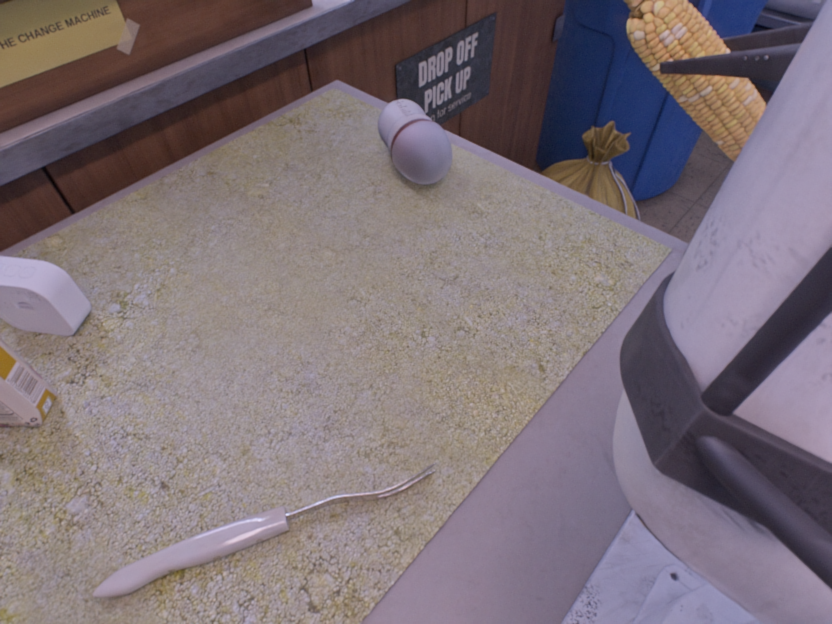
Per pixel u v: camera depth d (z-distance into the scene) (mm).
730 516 125
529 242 576
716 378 108
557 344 489
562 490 405
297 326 507
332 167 668
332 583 364
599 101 1685
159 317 516
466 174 655
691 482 118
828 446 113
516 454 424
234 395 459
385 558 373
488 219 601
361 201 625
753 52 336
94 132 676
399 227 595
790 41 374
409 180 649
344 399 455
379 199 626
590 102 1706
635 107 1651
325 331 502
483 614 353
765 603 130
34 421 434
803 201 97
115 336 502
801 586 120
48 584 366
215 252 573
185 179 656
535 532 385
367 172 660
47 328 496
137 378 472
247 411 449
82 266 562
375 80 1044
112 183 758
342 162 675
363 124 730
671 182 1952
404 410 448
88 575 369
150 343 496
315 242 581
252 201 627
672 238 581
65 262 566
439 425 438
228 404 454
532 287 535
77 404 456
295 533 385
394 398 455
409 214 609
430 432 435
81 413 450
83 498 404
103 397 460
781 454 106
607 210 612
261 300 528
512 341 492
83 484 411
